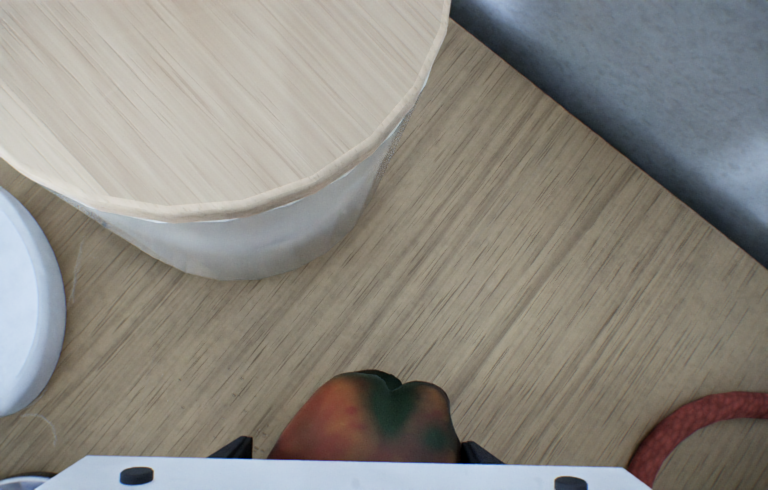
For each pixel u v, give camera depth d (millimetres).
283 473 128
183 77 141
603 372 278
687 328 285
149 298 264
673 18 241
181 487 118
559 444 272
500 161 288
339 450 199
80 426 254
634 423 276
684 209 294
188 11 144
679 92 270
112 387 257
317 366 267
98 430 254
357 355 269
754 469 278
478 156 288
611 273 285
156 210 137
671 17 241
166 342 262
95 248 265
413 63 147
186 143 139
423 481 125
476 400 271
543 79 326
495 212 284
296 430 211
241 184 139
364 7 148
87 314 261
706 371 283
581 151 293
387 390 220
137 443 255
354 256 275
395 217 279
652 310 285
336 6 147
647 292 286
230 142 140
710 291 289
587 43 283
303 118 142
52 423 253
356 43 146
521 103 294
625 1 249
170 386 260
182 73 141
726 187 300
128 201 136
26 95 137
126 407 257
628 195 292
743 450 279
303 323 269
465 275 279
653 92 281
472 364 273
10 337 230
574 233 287
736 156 279
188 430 258
